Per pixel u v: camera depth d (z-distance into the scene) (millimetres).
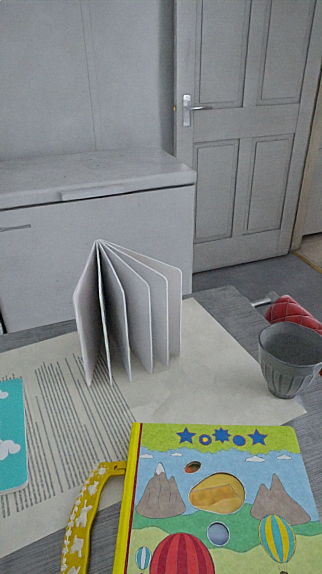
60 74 1845
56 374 559
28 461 443
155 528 357
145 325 519
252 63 2004
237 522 361
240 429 447
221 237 2507
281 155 2345
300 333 520
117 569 330
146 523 361
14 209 1460
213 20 1842
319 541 346
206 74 1956
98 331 596
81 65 1856
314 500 401
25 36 1726
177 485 392
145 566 332
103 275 592
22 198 1442
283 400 512
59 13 1727
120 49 1878
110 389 534
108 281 559
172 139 2191
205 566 331
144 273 521
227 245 2544
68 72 1852
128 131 2086
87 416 495
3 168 1703
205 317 668
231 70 1988
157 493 385
